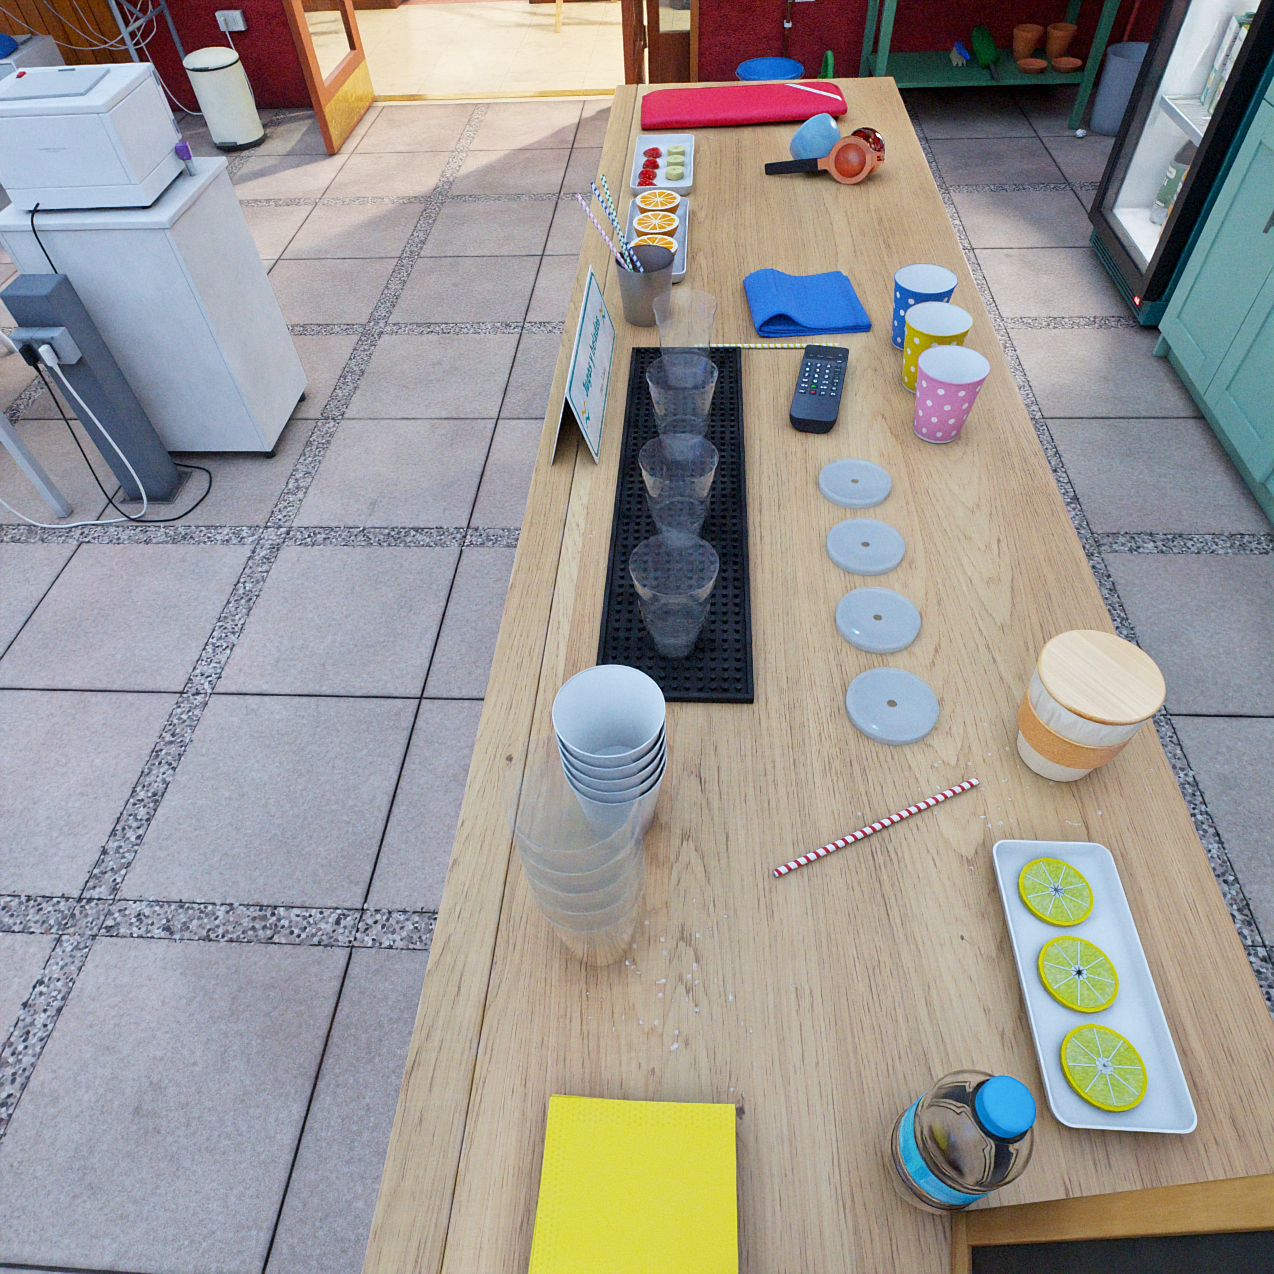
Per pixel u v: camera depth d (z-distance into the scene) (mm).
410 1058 602
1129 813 700
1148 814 699
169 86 4485
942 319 1071
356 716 1914
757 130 1689
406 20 5516
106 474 2531
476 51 5028
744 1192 542
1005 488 967
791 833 702
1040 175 3590
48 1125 1400
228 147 4105
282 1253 1274
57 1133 1392
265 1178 1338
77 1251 1287
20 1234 1304
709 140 1667
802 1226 529
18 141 1913
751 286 1250
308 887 1652
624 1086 585
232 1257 1273
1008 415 1054
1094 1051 577
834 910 658
